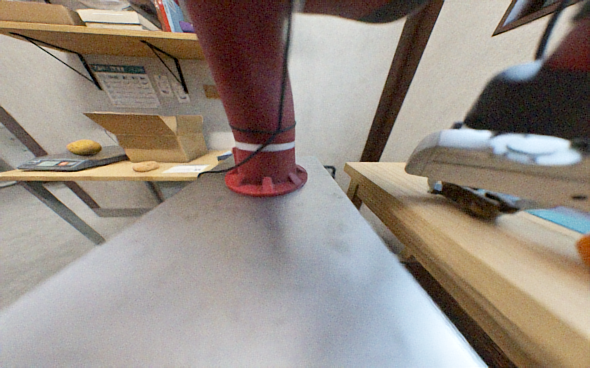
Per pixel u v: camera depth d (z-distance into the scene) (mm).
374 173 360
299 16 642
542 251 151
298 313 94
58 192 1601
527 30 380
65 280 109
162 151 641
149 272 116
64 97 761
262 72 167
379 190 290
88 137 878
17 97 750
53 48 620
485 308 159
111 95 764
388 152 887
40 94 748
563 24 331
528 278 124
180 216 181
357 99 840
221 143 941
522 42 388
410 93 733
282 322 90
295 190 252
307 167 378
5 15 471
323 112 869
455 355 79
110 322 88
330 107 856
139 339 81
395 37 698
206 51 157
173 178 533
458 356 79
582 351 93
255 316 92
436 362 77
